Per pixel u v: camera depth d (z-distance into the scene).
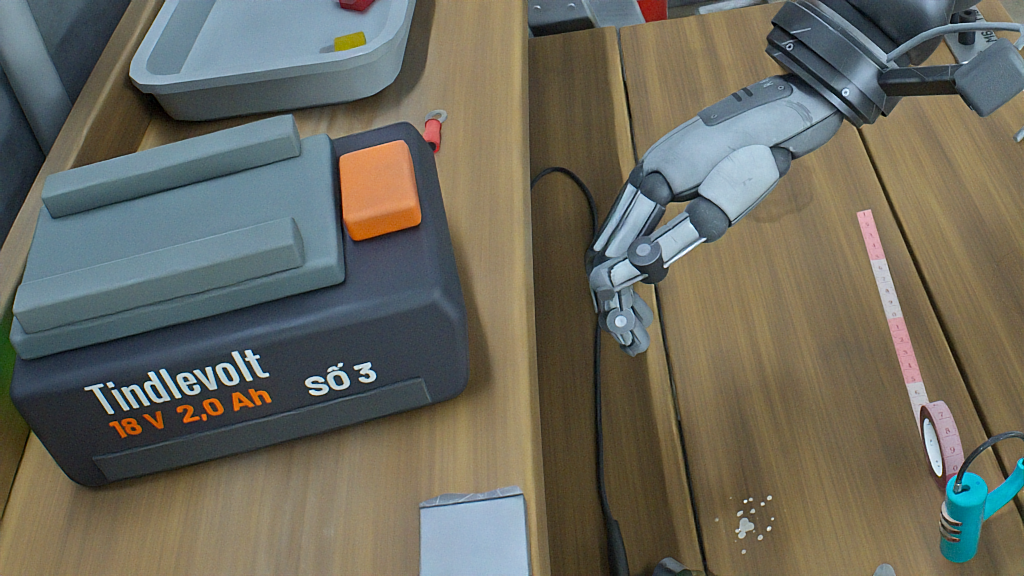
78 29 0.393
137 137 0.352
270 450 0.244
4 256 0.261
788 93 0.459
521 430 0.252
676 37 0.896
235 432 0.235
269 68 0.349
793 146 0.453
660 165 0.445
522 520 0.225
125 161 0.256
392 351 0.243
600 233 0.457
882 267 0.663
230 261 0.226
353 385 0.244
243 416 0.235
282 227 0.234
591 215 0.715
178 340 0.225
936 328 0.618
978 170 0.735
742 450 0.551
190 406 0.228
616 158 0.766
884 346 0.609
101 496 0.228
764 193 0.445
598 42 0.895
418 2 0.431
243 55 0.398
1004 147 0.754
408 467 0.242
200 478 0.236
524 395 0.262
